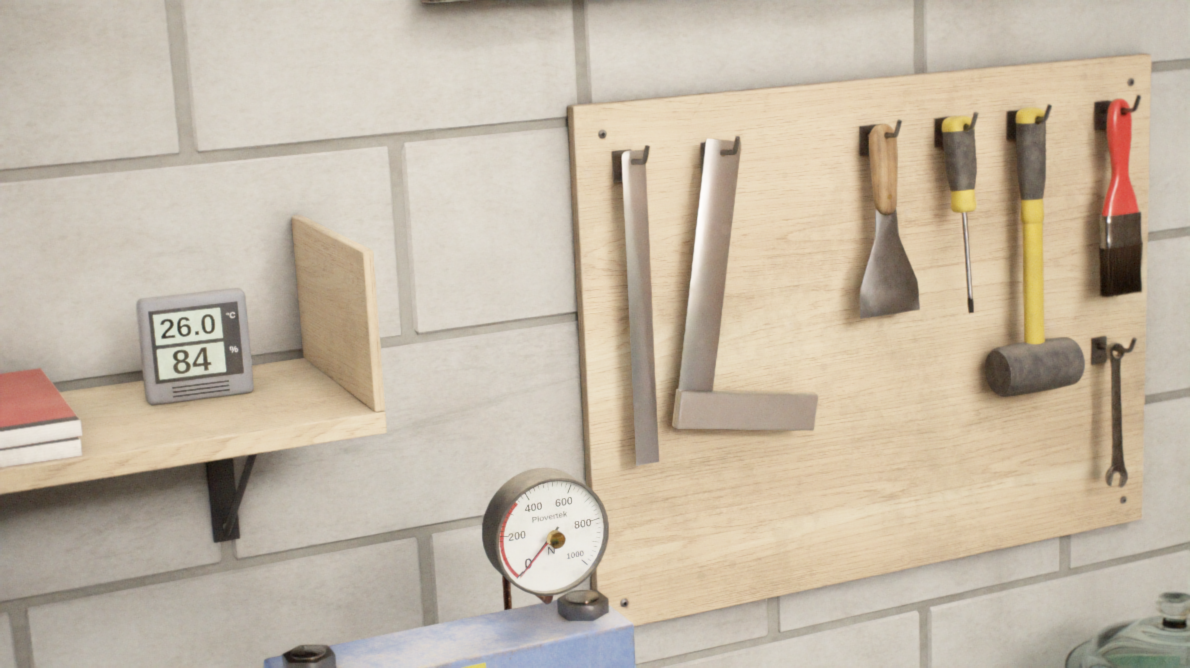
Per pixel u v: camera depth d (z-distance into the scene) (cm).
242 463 177.2
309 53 172.5
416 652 155.8
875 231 194.7
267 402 161.2
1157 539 225.9
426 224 180.1
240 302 162.5
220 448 151.2
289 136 173.2
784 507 200.8
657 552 195.4
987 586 216.7
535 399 188.4
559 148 184.3
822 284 197.5
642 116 185.3
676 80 188.2
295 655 152.3
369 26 174.3
